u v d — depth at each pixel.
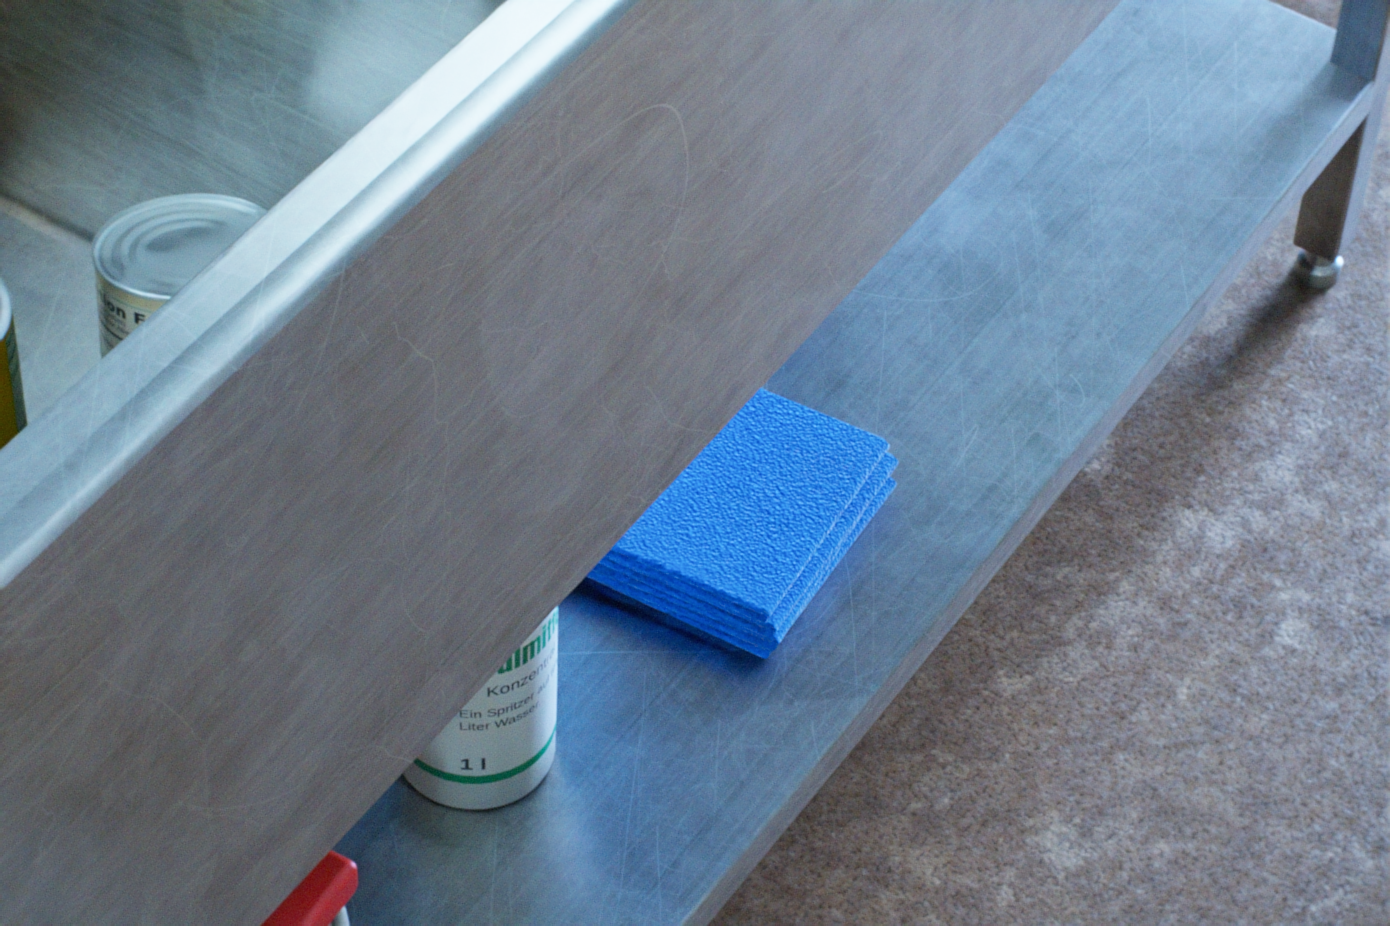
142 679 1.185
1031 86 1.706
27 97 1.549
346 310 1.185
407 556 1.325
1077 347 2.168
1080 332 2.177
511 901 1.859
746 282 1.498
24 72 1.540
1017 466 2.095
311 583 1.265
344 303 1.182
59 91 1.533
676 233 1.412
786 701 1.962
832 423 2.063
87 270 1.574
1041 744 2.207
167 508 1.137
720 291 1.478
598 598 2.009
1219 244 2.239
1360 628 2.285
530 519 1.409
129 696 1.182
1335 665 2.262
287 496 1.220
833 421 2.065
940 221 2.243
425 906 1.854
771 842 1.921
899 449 2.101
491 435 1.343
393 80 1.403
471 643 1.412
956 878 2.132
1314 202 2.458
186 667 1.209
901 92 1.559
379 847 1.880
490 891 1.863
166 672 1.198
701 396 1.510
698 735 1.943
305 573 1.257
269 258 1.171
